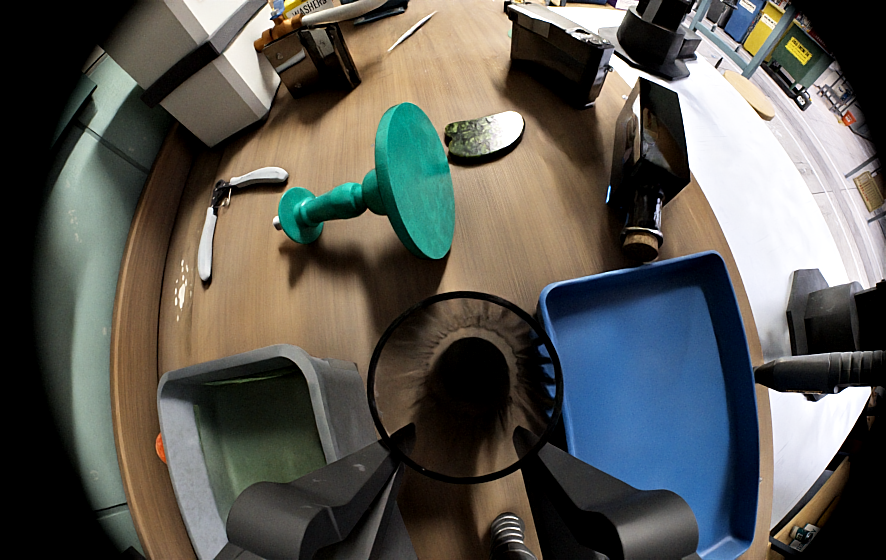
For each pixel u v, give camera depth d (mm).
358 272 204
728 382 147
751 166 269
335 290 201
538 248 197
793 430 163
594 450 151
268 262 215
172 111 186
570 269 191
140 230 193
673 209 198
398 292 197
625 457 146
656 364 162
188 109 198
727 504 118
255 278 212
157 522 111
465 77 261
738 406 136
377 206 158
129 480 106
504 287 191
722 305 156
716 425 141
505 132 221
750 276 226
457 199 214
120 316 157
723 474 128
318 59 238
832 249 215
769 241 234
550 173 215
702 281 173
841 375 58
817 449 142
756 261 230
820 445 142
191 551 126
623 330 171
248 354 115
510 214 207
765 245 234
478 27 301
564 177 213
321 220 183
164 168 227
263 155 258
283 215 173
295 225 185
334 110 264
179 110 191
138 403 154
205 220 242
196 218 246
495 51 276
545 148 223
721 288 156
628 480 141
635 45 323
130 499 98
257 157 259
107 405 124
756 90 614
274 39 220
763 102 590
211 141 259
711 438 139
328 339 191
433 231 160
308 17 216
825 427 147
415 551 142
